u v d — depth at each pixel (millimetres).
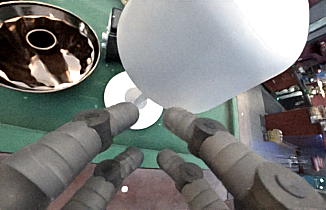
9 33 197
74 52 299
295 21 69
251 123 2447
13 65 209
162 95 124
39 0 280
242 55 60
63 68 265
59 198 195
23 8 196
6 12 182
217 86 89
